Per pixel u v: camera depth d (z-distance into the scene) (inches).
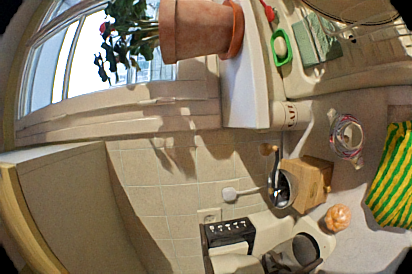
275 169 10.49
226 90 12.43
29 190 2.89
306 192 9.19
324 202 9.83
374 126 5.05
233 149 15.77
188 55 8.68
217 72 14.58
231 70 10.52
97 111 12.58
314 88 10.70
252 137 15.98
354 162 6.23
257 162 16.43
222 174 15.90
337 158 9.07
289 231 12.88
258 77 7.21
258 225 12.46
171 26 6.04
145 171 14.56
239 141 15.78
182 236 16.12
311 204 9.62
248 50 7.14
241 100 9.27
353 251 4.56
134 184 14.50
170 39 6.66
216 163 15.65
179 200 15.48
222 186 16.02
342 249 5.95
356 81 5.81
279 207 10.56
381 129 4.39
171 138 14.63
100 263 7.02
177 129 14.00
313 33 8.45
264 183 17.01
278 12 11.96
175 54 7.90
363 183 5.92
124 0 5.43
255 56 7.05
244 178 16.41
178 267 16.78
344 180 8.05
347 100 7.46
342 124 8.20
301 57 11.00
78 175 8.31
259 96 7.33
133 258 13.71
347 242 5.75
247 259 9.08
